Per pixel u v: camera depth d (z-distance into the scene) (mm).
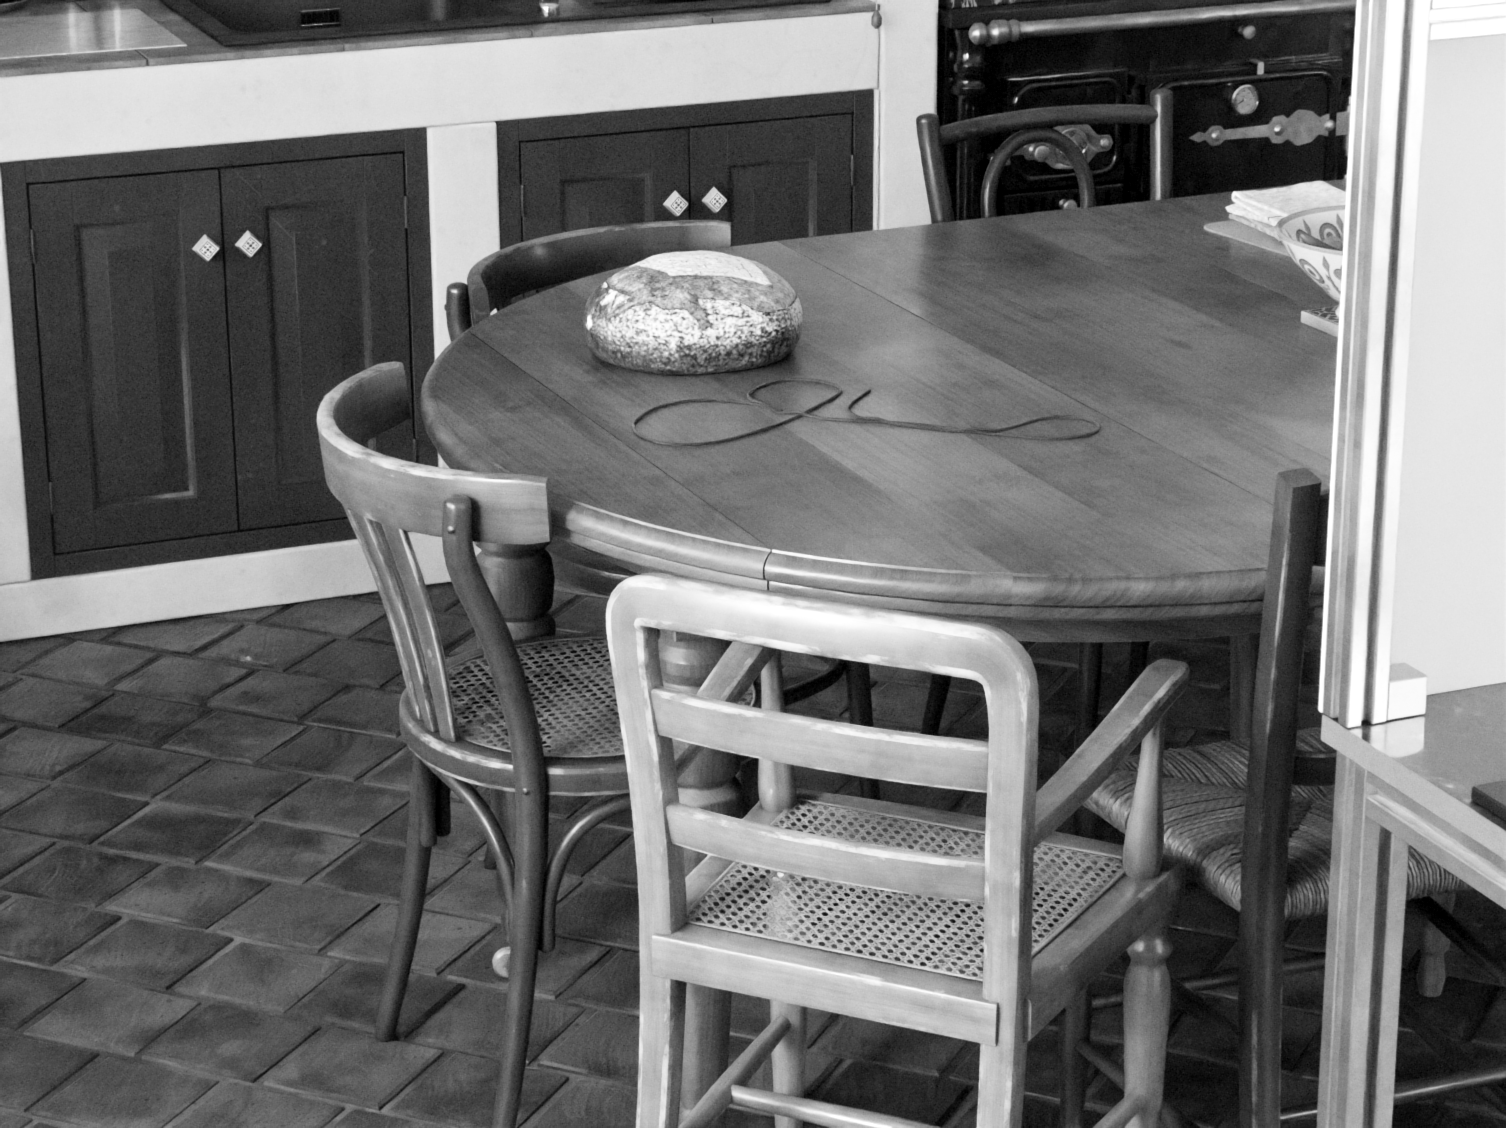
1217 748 3670
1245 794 3556
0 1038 4042
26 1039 4039
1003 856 3054
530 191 5389
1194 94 5741
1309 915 3375
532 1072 3954
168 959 4236
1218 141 5774
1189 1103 3882
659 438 3676
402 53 5234
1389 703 2959
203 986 4168
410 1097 3899
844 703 5032
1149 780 3331
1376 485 2894
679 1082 3308
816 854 3118
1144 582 3257
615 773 3609
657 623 3093
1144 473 3557
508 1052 3674
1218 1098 3893
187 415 5293
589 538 3464
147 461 5288
